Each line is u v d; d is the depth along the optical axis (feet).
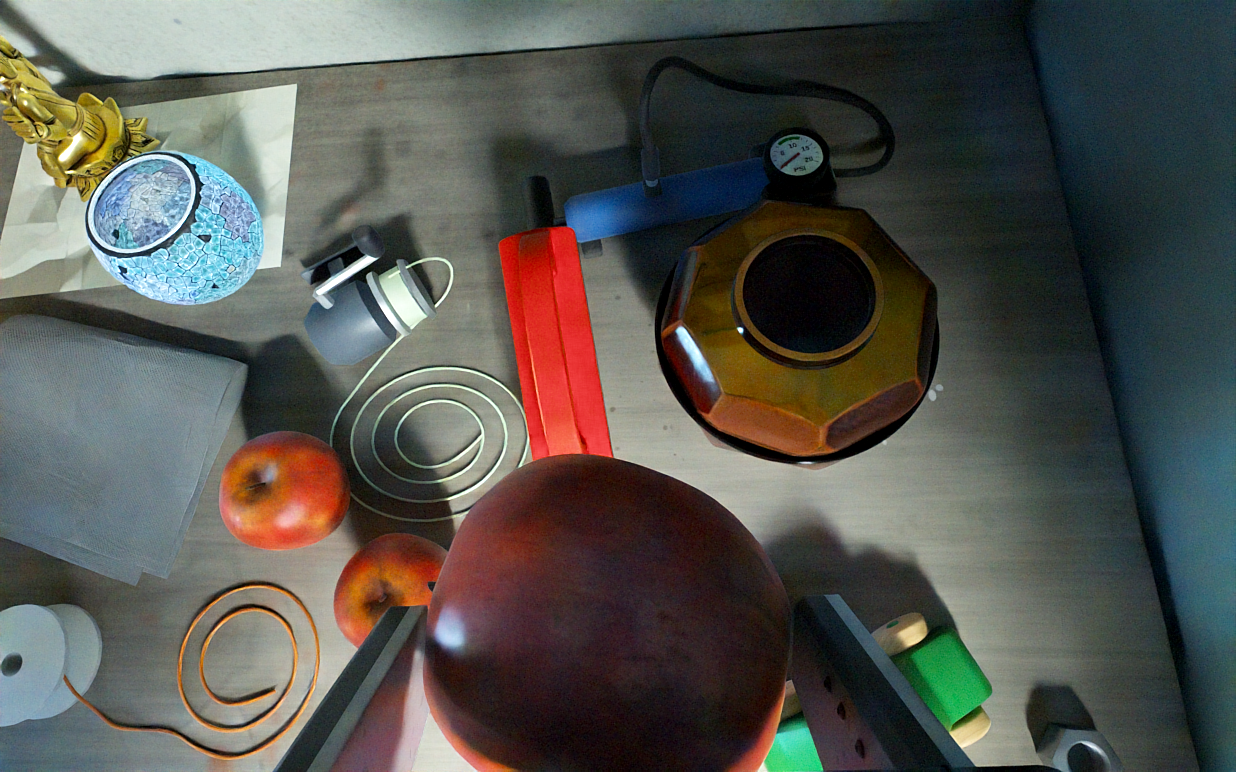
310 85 1.794
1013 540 1.279
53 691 1.288
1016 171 1.512
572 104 1.690
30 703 1.282
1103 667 1.200
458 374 1.497
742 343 1.059
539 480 0.413
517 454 1.427
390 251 1.612
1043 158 1.515
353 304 1.399
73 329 1.554
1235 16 1.068
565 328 1.276
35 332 1.545
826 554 1.305
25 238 1.731
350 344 1.414
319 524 1.263
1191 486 1.188
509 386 1.476
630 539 0.376
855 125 1.590
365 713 0.323
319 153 1.722
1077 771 1.157
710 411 1.085
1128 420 1.348
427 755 1.267
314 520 1.248
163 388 1.484
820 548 1.309
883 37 1.658
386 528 1.407
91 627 1.395
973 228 1.481
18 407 1.493
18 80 1.505
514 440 1.437
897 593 1.271
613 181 1.609
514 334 1.280
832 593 1.282
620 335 1.487
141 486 1.453
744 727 0.364
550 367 1.140
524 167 1.647
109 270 1.410
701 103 1.652
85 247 1.704
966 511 1.303
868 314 1.045
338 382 1.520
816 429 1.030
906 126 1.575
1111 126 1.373
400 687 0.377
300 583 1.390
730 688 0.360
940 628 1.179
